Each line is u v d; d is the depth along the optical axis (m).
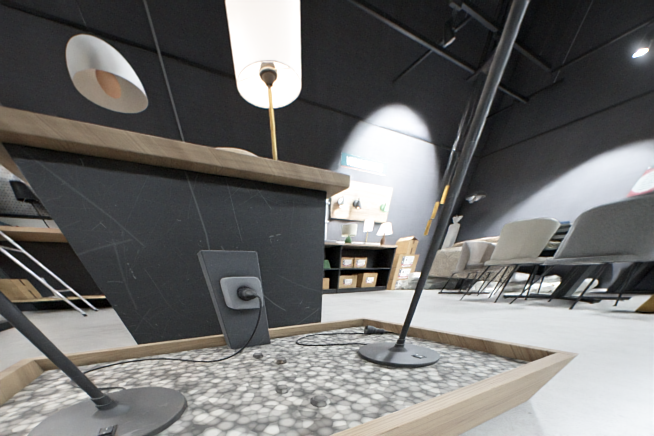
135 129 2.136
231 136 2.435
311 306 1.062
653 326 1.104
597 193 3.054
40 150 0.490
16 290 2.161
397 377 0.396
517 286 3.069
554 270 3.661
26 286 2.304
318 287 1.013
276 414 0.298
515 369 0.344
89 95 0.968
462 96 3.154
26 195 1.946
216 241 0.735
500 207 3.894
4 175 1.978
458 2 1.869
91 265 0.642
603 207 1.400
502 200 3.839
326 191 0.785
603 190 3.008
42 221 2.213
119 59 0.853
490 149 3.720
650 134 2.613
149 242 0.665
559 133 3.115
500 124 3.524
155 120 2.153
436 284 4.204
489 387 0.293
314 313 1.096
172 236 0.679
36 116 0.436
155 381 0.409
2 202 2.061
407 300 2.557
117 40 1.817
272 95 0.723
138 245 0.658
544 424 0.422
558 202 3.356
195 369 0.459
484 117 0.251
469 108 3.292
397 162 3.335
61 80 1.827
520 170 3.540
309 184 0.722
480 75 2.597
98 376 0.438
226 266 0.452
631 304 1.800
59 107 1.898
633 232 1.357
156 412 0.286
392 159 3.279
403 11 2.400
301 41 2.231
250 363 0.483
